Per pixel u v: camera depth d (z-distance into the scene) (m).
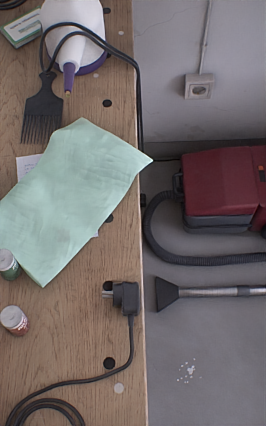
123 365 0.777
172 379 1.616
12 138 0.965
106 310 0.820
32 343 0.800
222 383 1.608
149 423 1.563
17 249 0.850
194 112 1.727
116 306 0.805
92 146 0.906
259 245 1.804
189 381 1.613
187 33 1.408
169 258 1.760
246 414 1.568
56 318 0.816
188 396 1.594
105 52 1.027
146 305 1.720
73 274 0.847
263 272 1.761
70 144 0.908
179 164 1.952
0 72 1.034
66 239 0.861
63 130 0.920
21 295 0.834
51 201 0.900
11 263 0.797
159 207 1.876
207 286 1.744
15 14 1.102
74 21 0.926
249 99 1.672
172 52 1.472
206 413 1.571
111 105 0.993
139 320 0.812
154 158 1.966
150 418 1.569
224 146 1.910
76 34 0.910
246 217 1.679
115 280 0.841
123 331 0.805
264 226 1.723
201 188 1.673
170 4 1.318
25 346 0.798
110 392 0.766
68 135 0.914
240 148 1.707
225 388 1.601
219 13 1.349
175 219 1.854
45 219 0.880
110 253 0.862
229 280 1.751
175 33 1.407
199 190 1.673
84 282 0.841
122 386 0.770
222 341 1.664
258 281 1.748
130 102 0.995
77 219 0.886
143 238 1.825
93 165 0.900
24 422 0.751
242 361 1.635
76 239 0.862
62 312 0.820
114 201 0.893
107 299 0.828
